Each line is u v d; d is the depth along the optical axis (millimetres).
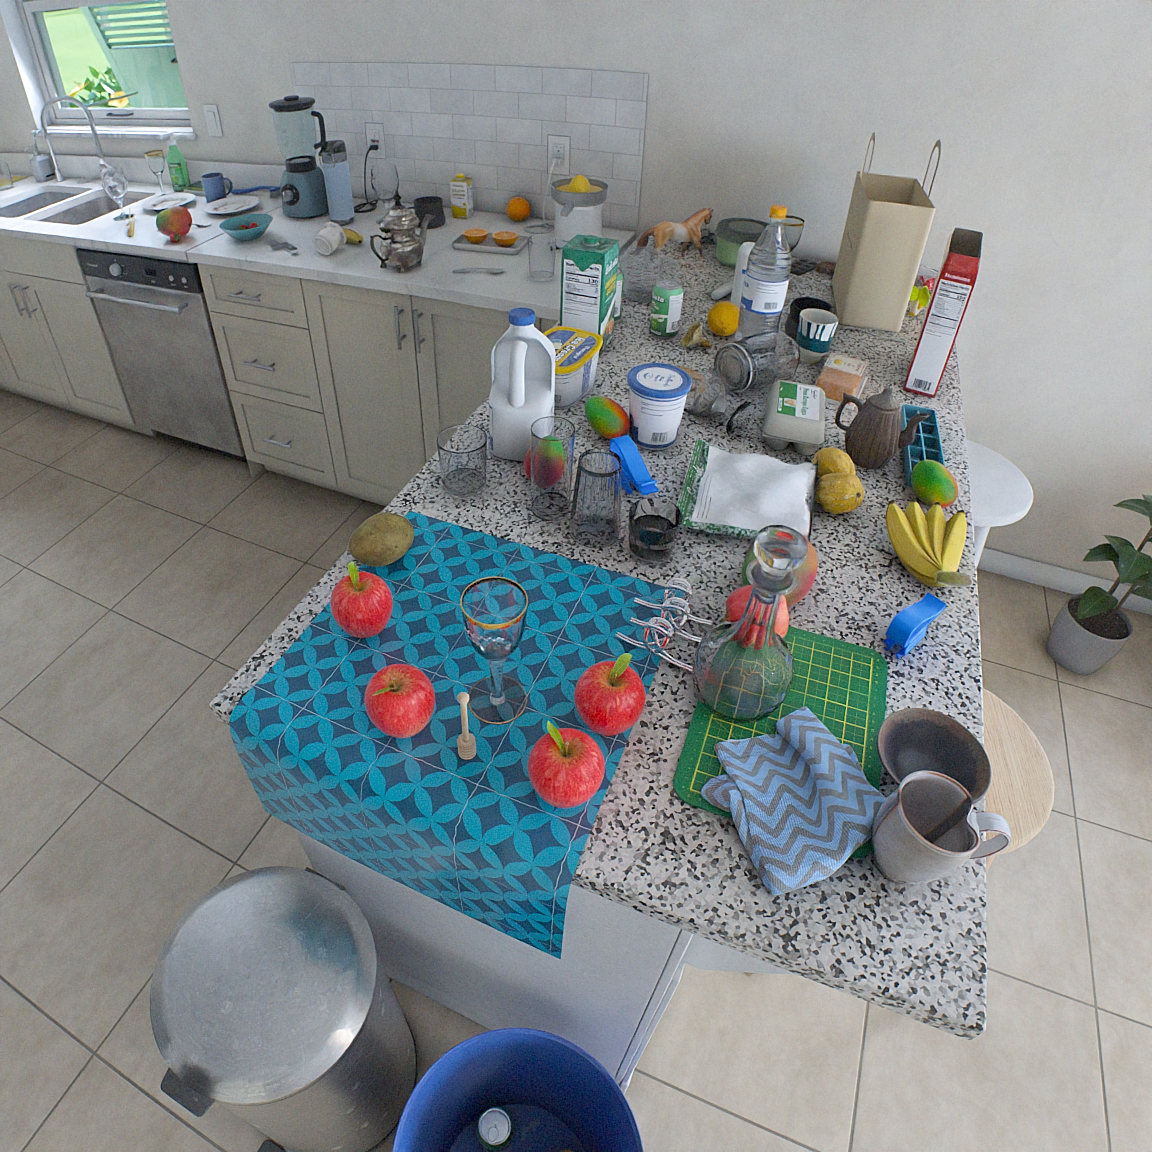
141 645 2140
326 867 1135
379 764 807
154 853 1633
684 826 744
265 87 2439
